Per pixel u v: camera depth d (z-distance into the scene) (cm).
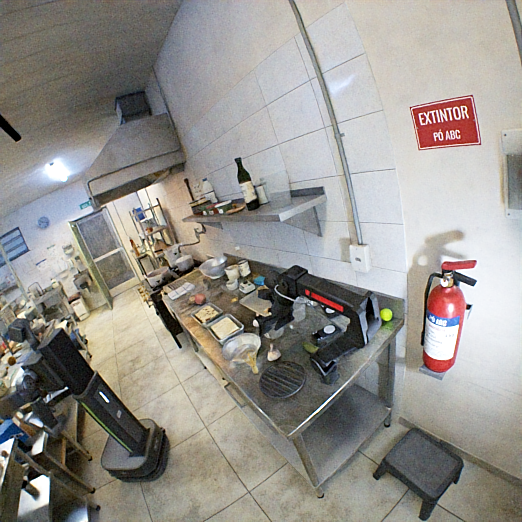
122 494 124.6
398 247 84.2
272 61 86.2
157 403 208.4
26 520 65.0
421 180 66.1
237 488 120.1
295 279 66.9
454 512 64.0
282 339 110.8
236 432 160.7
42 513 70.6
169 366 257.4
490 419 68.1
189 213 268.7
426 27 38.9
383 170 75.4
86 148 309.9
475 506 60.7
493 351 62.8
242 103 115.5
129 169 187.7
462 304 61.1
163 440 156.1
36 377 98.8
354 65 62.2
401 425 122.7
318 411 71.8
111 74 159.2
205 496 118.5
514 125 35.4
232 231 198.5
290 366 91.6
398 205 76.7
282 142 108.3
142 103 221.1
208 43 109.7
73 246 486.5
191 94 151.3
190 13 104.8
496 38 27.5
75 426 171.6
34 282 437.1
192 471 137.4
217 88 125.9
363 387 142.0
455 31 34.0
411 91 53.9
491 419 67.7
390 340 90.1
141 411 202.7
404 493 85.7
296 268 71.3
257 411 90.4
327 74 71.7
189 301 176.2
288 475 120.3
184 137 191.1
